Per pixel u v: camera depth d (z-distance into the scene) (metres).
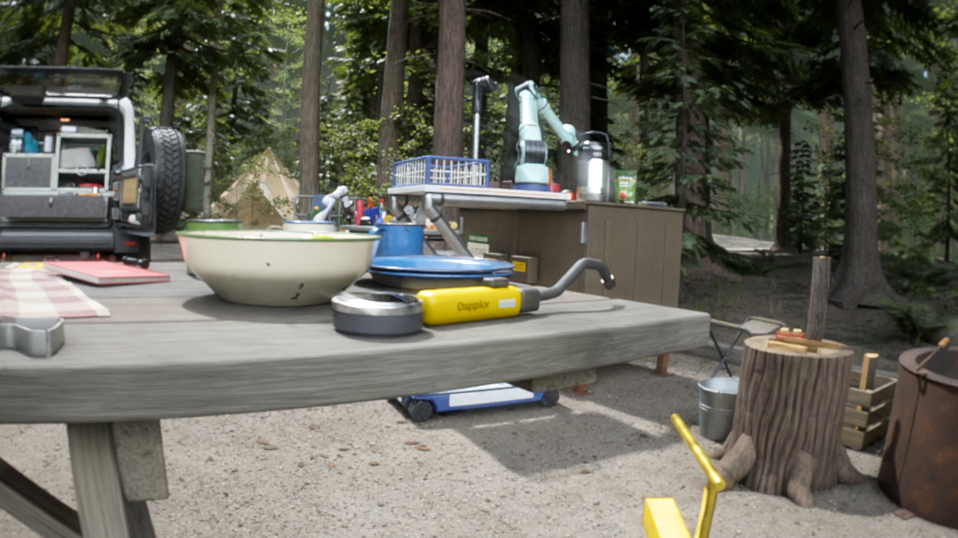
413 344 0.450
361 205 5.480
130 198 3.769
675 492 1.773
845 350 1.712
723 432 2.206
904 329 3.695
